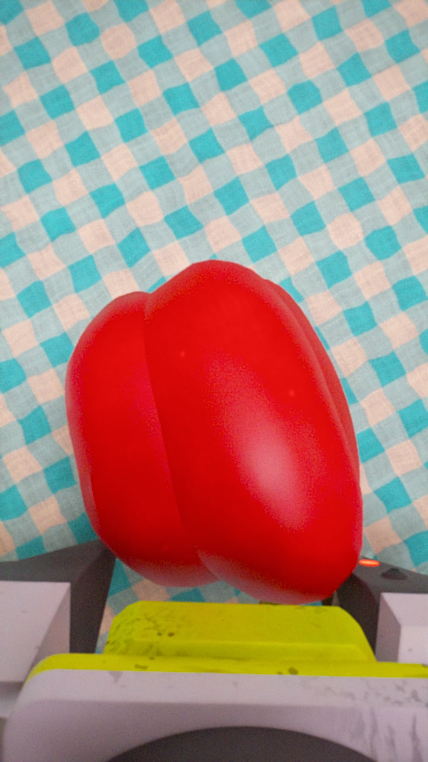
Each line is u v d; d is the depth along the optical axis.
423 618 0.098
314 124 0.192
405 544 0.185
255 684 0.064
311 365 0.128
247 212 0.190
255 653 0.069
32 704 0.060
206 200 0.191
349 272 0.190
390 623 0.101
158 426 0.122
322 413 0.122
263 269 0.189
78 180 0.191
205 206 0.191
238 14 0.194
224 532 0.116
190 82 0.192
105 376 0.125
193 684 0.064
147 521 0.121
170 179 0.191
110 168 0.191
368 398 0.188
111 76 0.193
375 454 0.187
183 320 0.124
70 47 0.193
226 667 0.067
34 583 0.103
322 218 0.191
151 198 0.190
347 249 0.190
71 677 0.064
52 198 0.191
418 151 0.192
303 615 0.076
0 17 0.194
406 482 0.186
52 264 0.190
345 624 0.074
